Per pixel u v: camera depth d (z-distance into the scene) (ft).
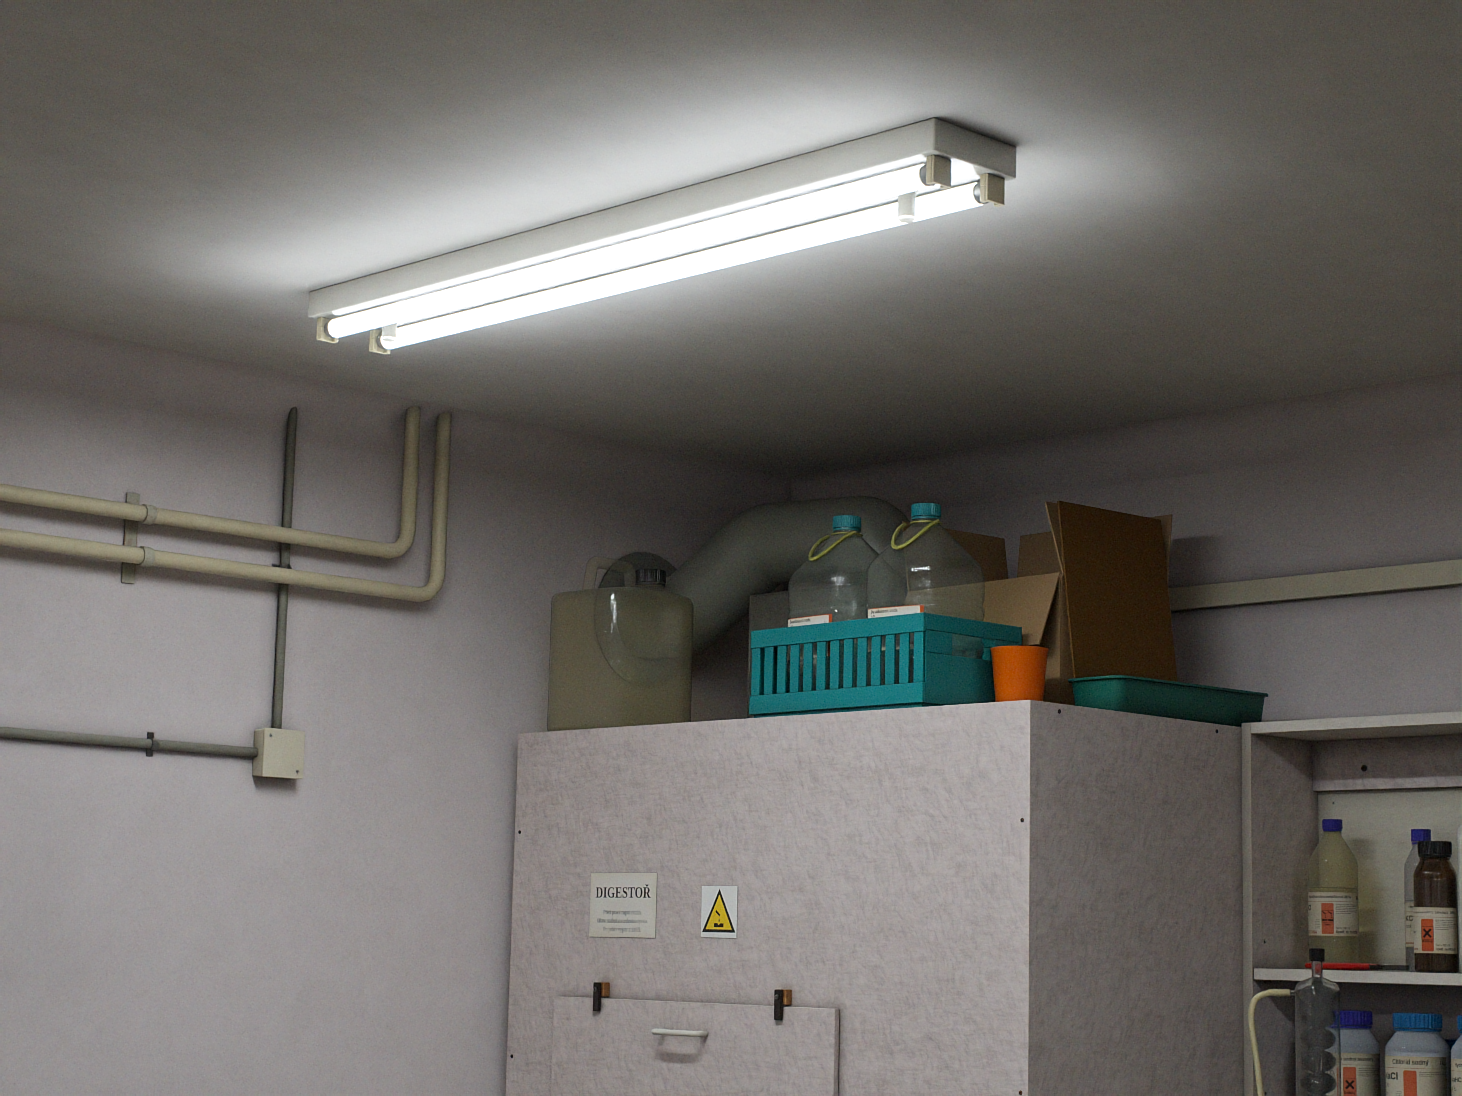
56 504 13.422
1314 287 12.065
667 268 11.244
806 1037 13.459
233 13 8.799
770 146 10.126
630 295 12.502
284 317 13.106
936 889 13.010
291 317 13.102
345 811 14.765
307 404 14.748
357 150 10.298
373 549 14.821
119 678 13.812
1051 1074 12.577
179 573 14.135
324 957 14.571
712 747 14.295
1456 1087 12.821
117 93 9.666
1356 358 13.468
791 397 14.737
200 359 14.079
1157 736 13.437
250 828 14.305
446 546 15.460
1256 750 13.955
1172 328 12.914
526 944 15.214
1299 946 14.071
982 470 16.296
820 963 13.515
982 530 16.335
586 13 8.723
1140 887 13.216
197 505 14.256
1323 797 14.305
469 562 15.573
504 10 8.712
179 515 13.929
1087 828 12.954
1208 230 11.158
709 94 9.524
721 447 16.262
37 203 11.152
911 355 13.629
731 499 17.154
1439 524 14.011
